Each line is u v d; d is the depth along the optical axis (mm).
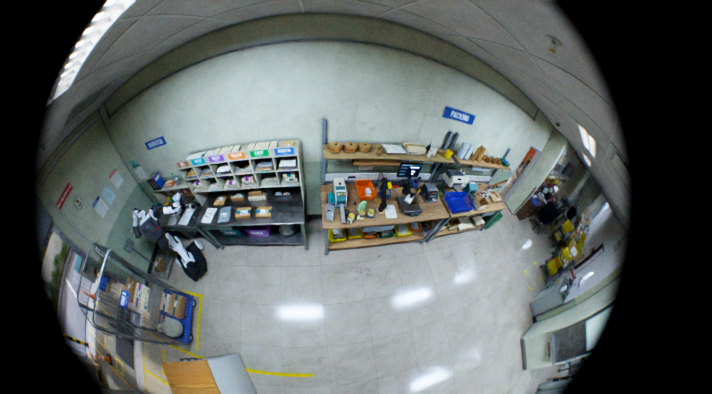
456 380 1075
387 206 2138
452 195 2258
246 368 1327
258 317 1860
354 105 1587
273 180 1978
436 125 1775
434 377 1217
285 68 1226
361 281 2305
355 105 1587
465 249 2608
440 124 1761
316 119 1679
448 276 2288
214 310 1801
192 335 1440
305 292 2170
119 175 1315
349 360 1548
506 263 2290
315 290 2198
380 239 2581
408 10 533
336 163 2161
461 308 1888
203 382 666
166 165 1736
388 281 2299
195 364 779
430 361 1412
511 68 617
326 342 1716
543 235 2637
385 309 2019
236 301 1962
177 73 935
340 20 911
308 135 1818
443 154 1945
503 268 2228
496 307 1740
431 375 1252
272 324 1822
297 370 1422
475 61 1045
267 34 939
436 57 1125
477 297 1957
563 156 1398
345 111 1634
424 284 2236
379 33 1004
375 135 1882
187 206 2102
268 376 1307
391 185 1721
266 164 1723
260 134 1725
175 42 581
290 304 2038
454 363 1294
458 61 1104
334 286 2249
